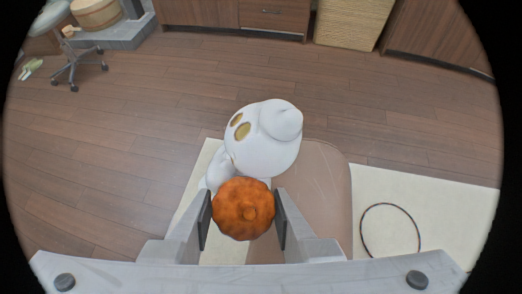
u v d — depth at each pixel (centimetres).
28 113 136.0
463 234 36.7
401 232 38.0
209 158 47.5
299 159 31.1
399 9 127.9
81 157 114.6
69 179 107.3
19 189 103.8
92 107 135.2
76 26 181.3
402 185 42.9
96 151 116.5
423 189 42.2
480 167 104.6
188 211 10.4
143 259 6.7
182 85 142.8
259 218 11.1
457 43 127.0
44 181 106.7
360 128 120.5
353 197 41.8
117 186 105.0
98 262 5.6
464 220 38.1
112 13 168.7
